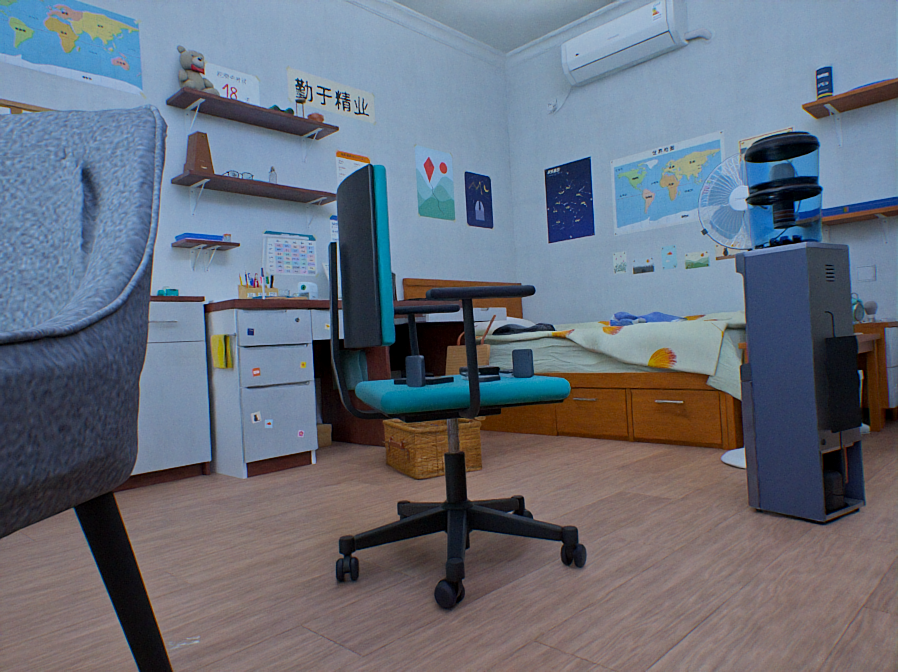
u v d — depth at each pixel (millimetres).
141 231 665
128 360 591
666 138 4065
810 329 1613
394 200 4067
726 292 3833
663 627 1109
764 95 3654
